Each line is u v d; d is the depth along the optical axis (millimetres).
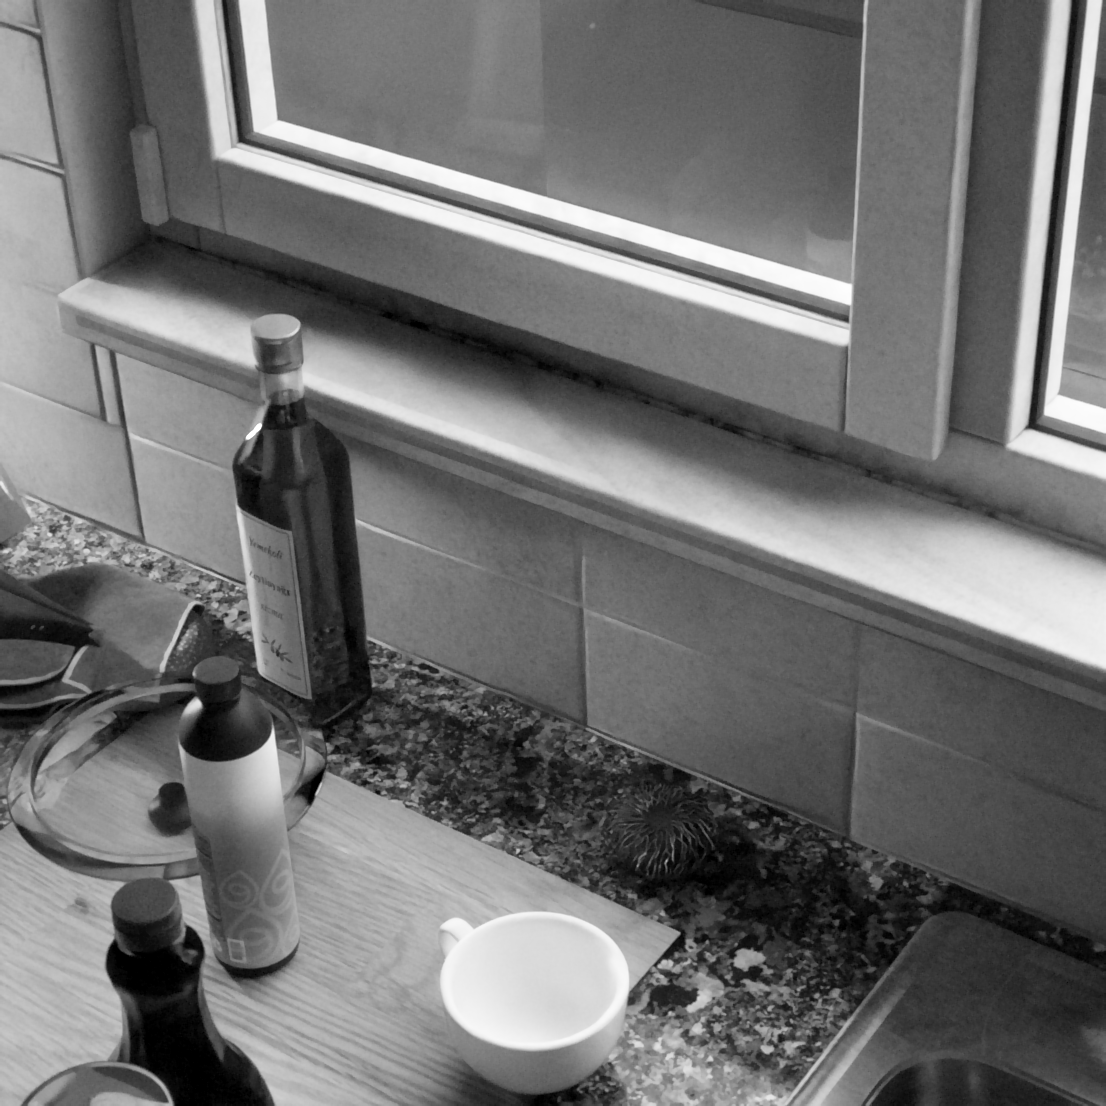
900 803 1417
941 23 1186
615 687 1516
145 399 1652
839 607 1323
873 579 1306
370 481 1554
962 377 1318
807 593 1332
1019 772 1348
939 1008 1335
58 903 1428
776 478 1392
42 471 1772
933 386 1305
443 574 1559
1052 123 1222
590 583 1480
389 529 1569
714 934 1392
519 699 1580
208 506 1673
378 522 1571
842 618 1368
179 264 1635
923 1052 1308
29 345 1700
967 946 1374
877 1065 1301
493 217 1470
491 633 1561
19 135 1585
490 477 1438
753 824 1470
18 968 1384
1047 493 1324
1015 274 1263
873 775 1419
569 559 1480
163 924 1066
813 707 1419
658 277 1400
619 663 1502
